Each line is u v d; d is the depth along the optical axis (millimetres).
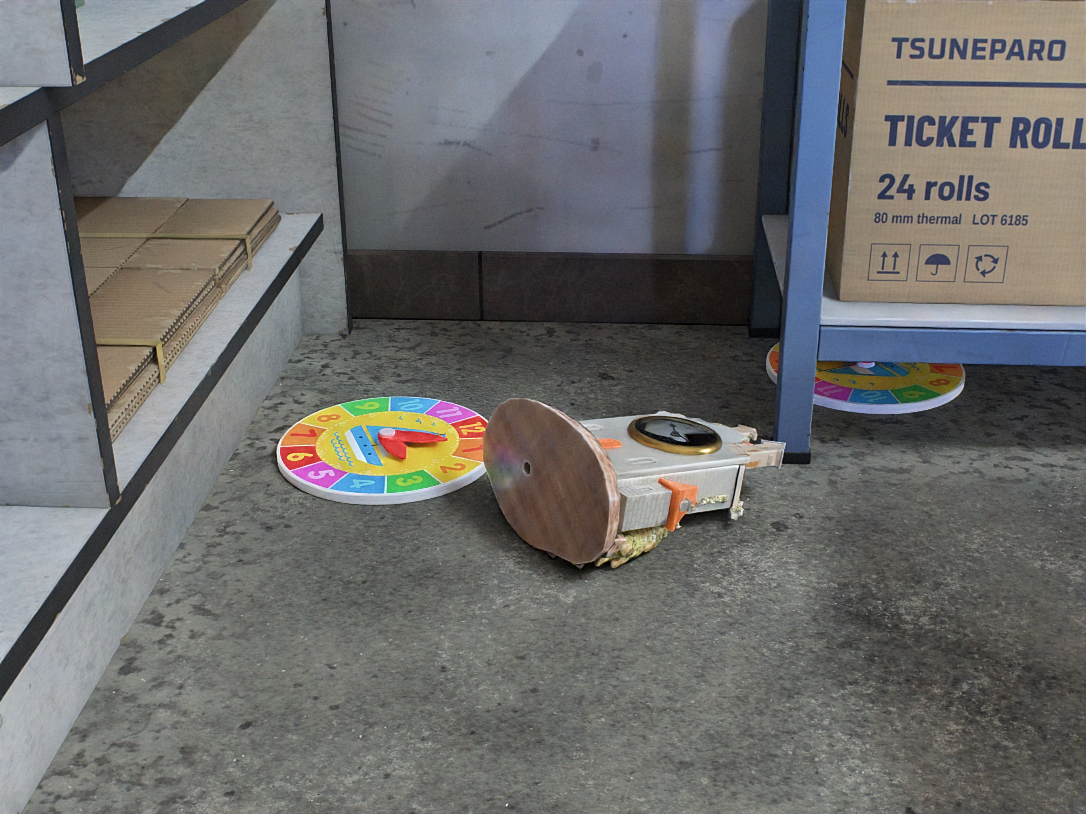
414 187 1483
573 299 1516
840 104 1186
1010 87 1098
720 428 1164
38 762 833
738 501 1115
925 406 1310
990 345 1154
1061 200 1134
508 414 1098
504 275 1509
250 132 1409
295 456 1213
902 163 1130
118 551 962
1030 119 1107
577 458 1022
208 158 1424
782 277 1248
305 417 1287
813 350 1167
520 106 1437
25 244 790
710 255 1490
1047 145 1115
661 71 1411
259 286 1237
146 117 1410
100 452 847
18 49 740
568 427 1029
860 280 1178
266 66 1378
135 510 994
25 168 770
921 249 1162
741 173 1451
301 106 1394
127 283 1156
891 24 1084
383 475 1179
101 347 1028
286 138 1409
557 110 1436
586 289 1510
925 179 1135
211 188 1438
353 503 1153
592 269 1499
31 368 825
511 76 1424
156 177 1437
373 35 1415
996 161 1124
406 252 1508
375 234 1509
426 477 1175
